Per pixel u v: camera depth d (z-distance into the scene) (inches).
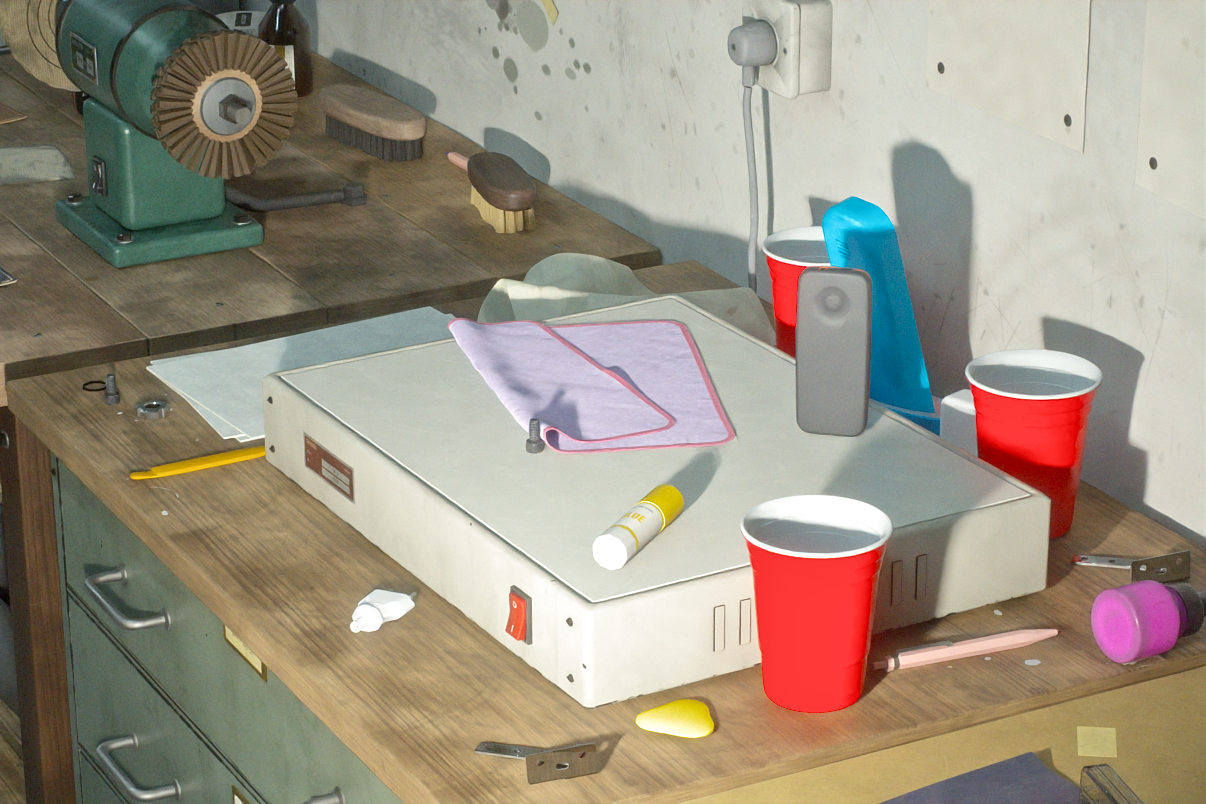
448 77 133.28
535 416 91.67
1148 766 78.72
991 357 92.17
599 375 95.62
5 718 139.26
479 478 88.49
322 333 107.61
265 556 90.92
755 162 107.53
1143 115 91.18
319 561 90.57
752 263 108.02
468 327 98.67
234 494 95.15
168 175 117.90
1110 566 89.67
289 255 118.32
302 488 95.54
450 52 132.66
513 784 78.08
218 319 111.90
